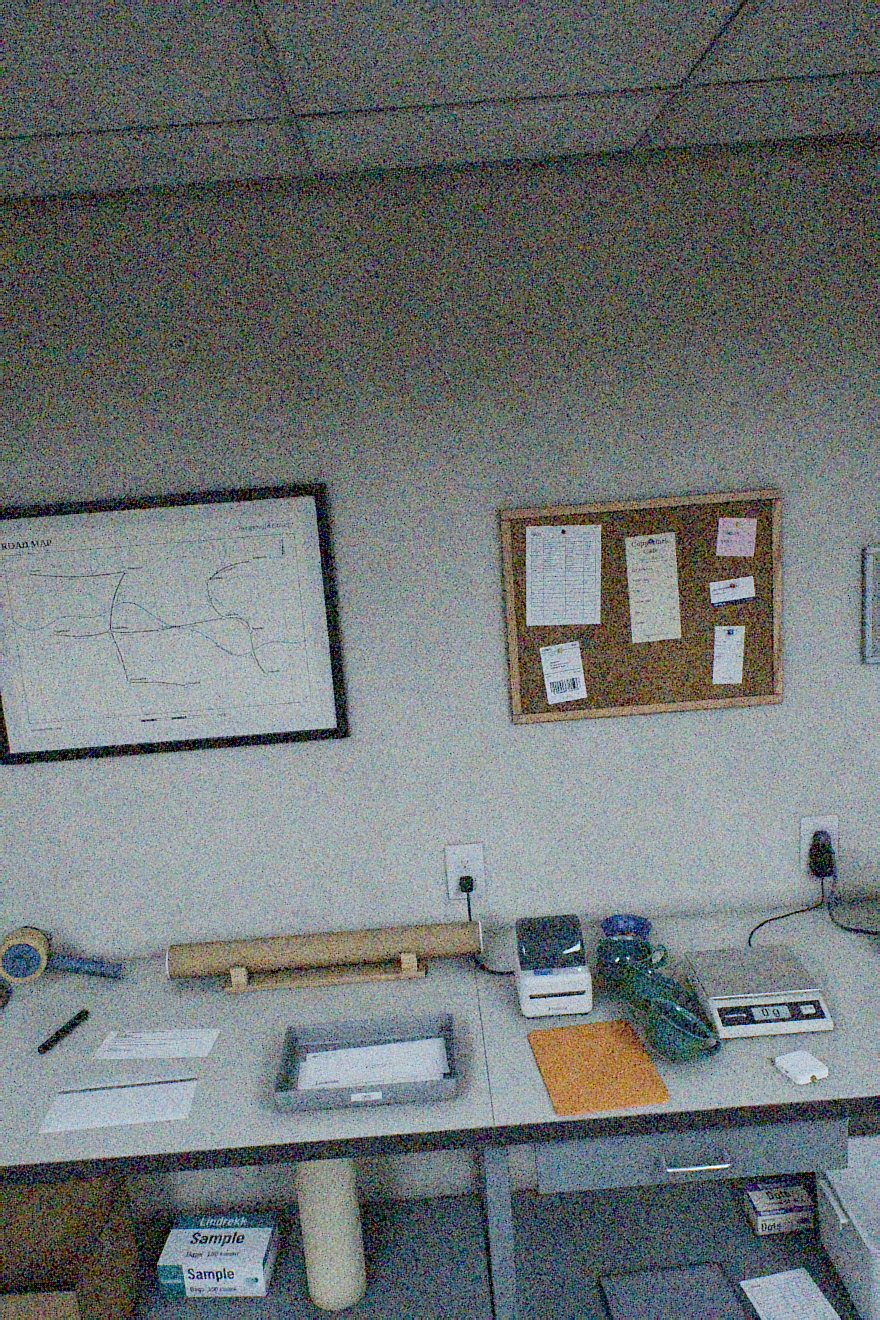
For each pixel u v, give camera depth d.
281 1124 1.667
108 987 2.146
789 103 1.719
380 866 2.234
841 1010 1.861
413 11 1.234
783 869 2.254
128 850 2.215
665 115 1.718
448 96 1.552
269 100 1.505
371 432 2.049
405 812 2.210
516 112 1.653
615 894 2.258
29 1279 2.196
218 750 2.174
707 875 2.254
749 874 2.255
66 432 2.037
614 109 1.677
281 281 1.988
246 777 2.188
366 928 2.263
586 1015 1.908
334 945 2.101
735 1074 1.704
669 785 2.210
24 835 2.204
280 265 1.982
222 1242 2.187
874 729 2.194
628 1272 2.129
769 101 1.700
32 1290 2.197
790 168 1.965
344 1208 2.058
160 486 2.062
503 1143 1.626
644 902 2.264
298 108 1.553
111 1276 2.025
